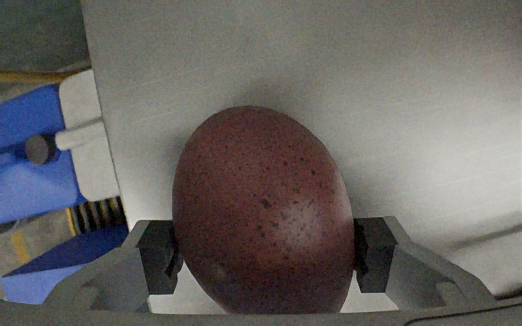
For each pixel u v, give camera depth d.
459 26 0.119
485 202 0.127
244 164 0.077
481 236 0.129
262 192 0.075
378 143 0.128
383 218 0.101
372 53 0.123
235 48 0.127
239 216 0.074
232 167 0.077
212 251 0.078
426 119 0.125
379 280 0.094
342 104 0.127
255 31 0.125
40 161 0.556
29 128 0.589
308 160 0.081
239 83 0.128
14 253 1.148
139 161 0.135
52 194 0.602
